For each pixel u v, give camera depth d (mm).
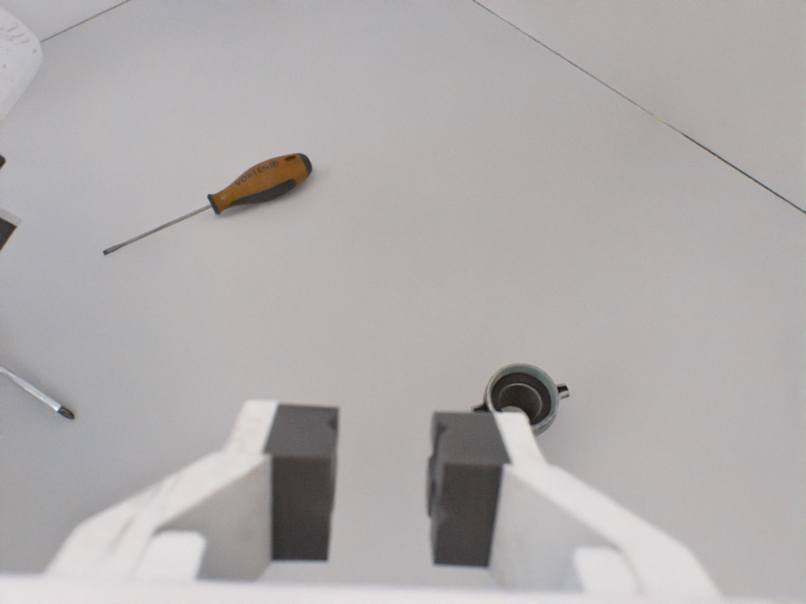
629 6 530
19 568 395
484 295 485
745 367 447
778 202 521
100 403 451
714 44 490
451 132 577
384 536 397
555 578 75
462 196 537
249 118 596
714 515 396
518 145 565
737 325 464
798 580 375
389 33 654
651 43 535
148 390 455
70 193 556
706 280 485
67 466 428
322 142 576
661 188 534
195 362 465
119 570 58
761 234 505
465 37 646
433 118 587
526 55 628
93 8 682
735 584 375
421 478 415
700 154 552
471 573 384
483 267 499
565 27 599
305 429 87
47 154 582
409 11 672
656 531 69
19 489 421
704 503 400
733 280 484
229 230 528
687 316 469
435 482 95
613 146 561
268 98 610
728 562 381
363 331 473
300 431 86
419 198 538
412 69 624
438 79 615
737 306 472
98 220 539
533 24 630
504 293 486
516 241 511
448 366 456
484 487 83
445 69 622
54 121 604
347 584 383
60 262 517
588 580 61
